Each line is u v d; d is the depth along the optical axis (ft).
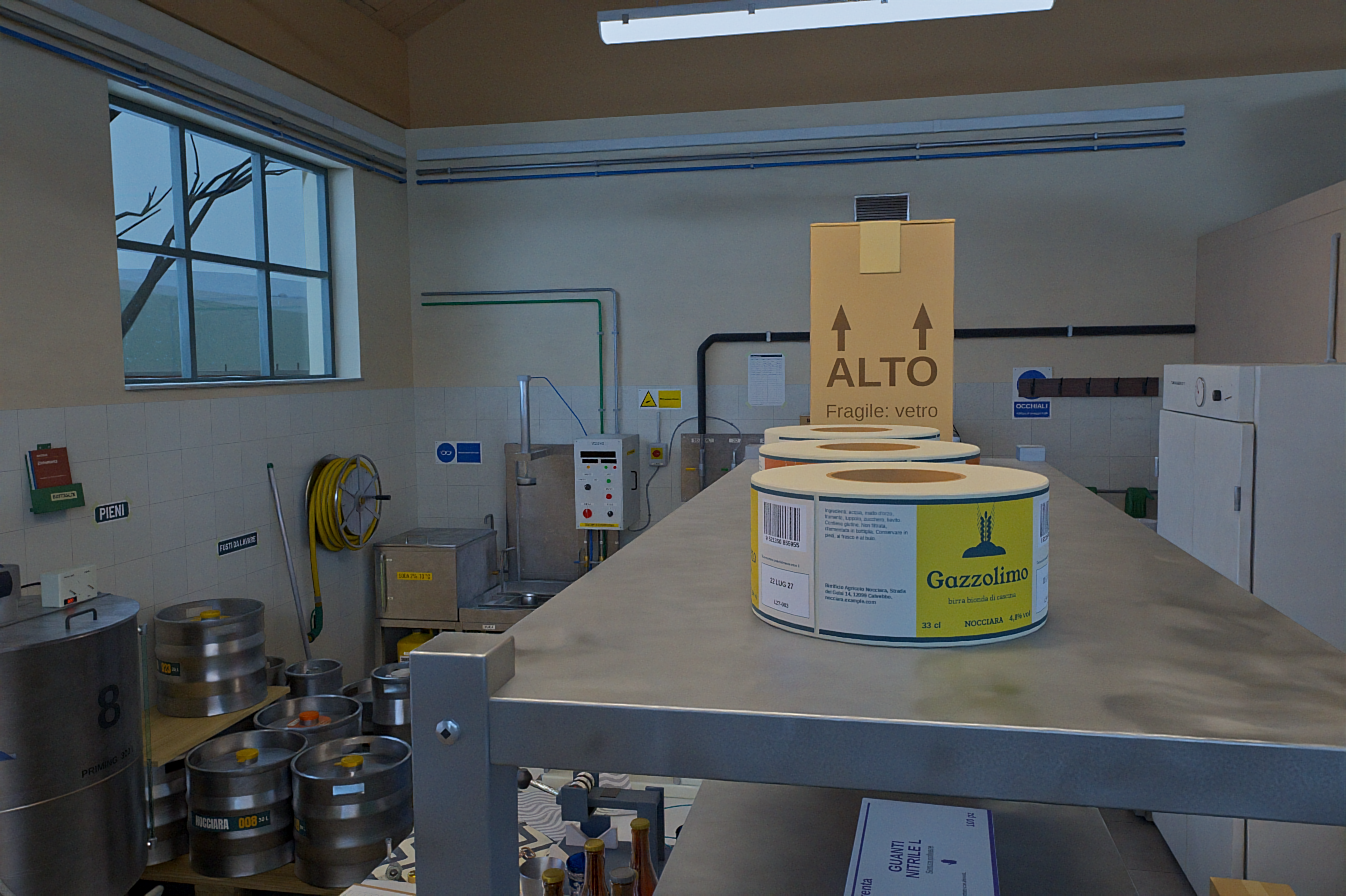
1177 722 1.412
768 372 19.461
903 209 18.735
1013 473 2.055
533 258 20.203
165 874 11.533
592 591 2.256
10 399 11.357
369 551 19.144
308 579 17.137
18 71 11.473
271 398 16.095
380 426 19.542
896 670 1.657
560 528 20.373
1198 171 17.769
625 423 20.088
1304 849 9.857
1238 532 9.771
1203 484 10.827
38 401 11.724
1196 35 17.621
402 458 20.430
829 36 18.794
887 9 11.202
